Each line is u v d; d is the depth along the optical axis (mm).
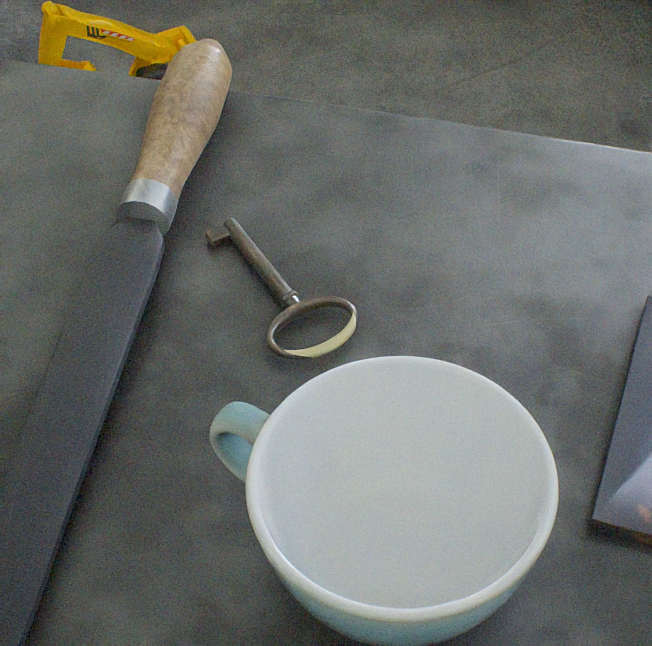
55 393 436
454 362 454
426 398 398
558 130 1868
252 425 382
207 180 518
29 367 457
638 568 398
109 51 2019
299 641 386
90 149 532
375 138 531
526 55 1984
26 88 560
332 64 1980
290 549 383
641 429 425
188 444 434
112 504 419
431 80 1949
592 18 2042
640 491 409
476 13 2057
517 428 379
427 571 394
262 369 454
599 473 422
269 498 375
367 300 474
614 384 445
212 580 400
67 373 441
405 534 402
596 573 398
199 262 488
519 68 1963
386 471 412
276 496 382
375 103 1917
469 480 404
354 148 528
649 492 409
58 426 428
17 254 494
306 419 390
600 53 1983
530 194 508
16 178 522
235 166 523
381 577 393
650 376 439
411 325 465
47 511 407
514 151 524
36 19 2082
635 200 504
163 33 1795
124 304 459
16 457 421
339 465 407
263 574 401
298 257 489
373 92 1934
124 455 432
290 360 456
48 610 394
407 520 406
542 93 1923
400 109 1907
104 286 465
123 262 472
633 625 386
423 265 484
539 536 349
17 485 414
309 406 388
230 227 492
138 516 416
